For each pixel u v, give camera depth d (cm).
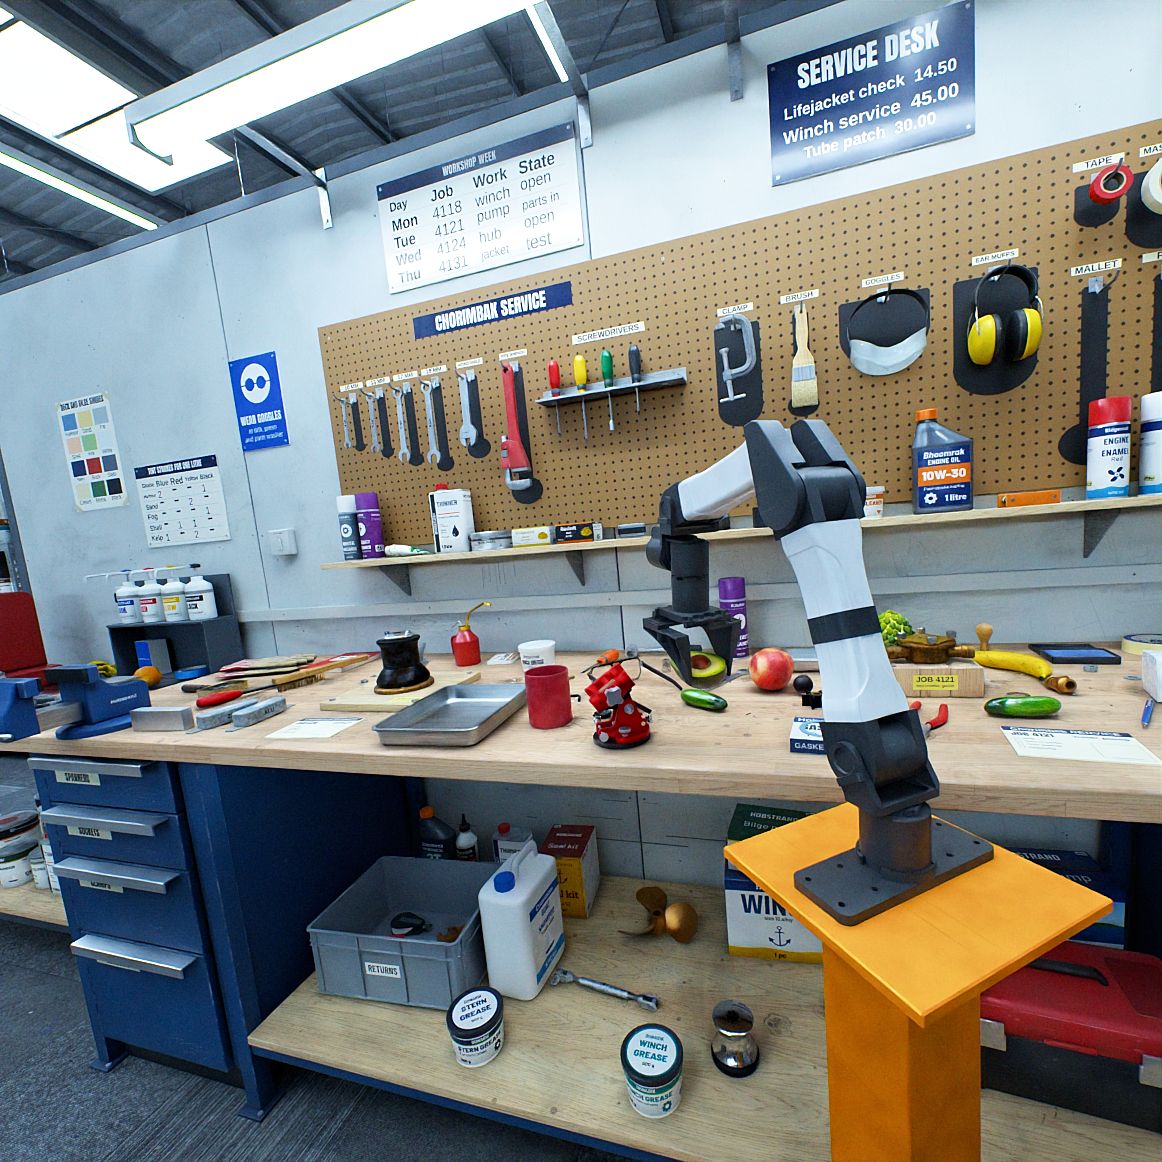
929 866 50.6
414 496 169.7
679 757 81.7
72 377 209.3
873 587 135.0
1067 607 125.7
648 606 155.0
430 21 109.0
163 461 201.7
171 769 115.7
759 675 106.5
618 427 147.9
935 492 120.5
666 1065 98.8
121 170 710.3
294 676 144.9
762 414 136.7
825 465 57.9
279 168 742.6
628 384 139.3
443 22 109.1
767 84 127.7
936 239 121.0
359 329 166.9
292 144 725.5
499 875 126.6
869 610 53.3
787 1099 99.0
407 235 159.7
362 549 166.7
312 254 170.7
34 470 223.3
